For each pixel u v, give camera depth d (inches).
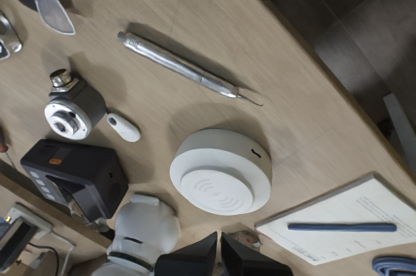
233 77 10.31
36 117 15.73
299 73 9.50
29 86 13.95
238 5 8.48
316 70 9.25
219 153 11.28
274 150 12.39
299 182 13.45
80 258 29.74
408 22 31.07
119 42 10.62
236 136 11.89
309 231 15.76
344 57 35.92
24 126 16.79
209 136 11.93
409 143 29.87
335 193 13.06
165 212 18.03
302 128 11.11
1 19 11.21
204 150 11.46
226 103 11.25
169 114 12.60
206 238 7.56
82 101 12.02
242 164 11.28
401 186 11.79
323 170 12.44
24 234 23.90
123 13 9.71
